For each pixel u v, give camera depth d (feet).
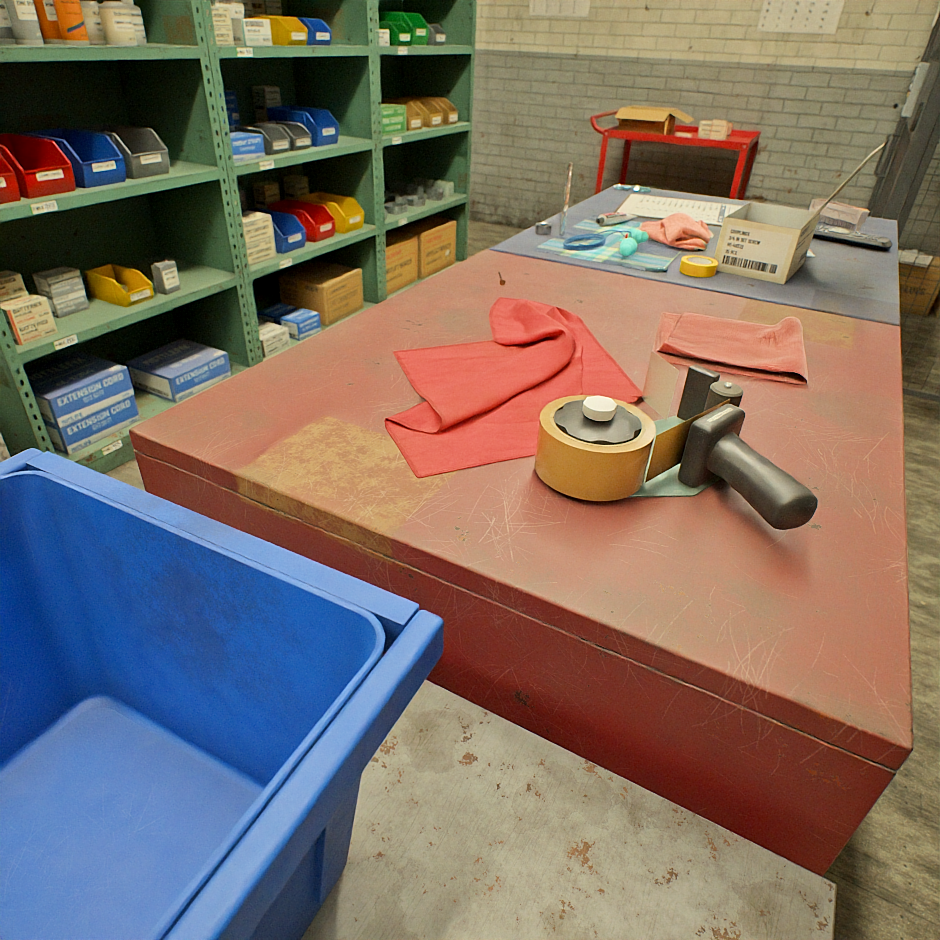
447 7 11.195
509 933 1.284
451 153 12.405
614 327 2.911
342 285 10.332
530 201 16.653
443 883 1.355
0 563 1.418
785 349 2.681
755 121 13.515
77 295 6.940
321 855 1.102
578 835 1.445
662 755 1.557
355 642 1.135
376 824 1.451
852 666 1.367
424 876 1.365
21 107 6.835
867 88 12.403
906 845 4.216
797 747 1.343
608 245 4.032
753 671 1.347
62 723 1.611
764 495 1.638
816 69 12.638
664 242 4.080
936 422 8.992
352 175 10.218
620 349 2.709
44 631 1.538
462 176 12.516
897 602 1.528
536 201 16.577
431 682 1.773
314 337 2.711
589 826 1.462
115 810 1.442
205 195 7.873
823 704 1.286
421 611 1.109
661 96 14.130
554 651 1.570
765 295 3.345
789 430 2.189
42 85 6.946
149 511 1.307
